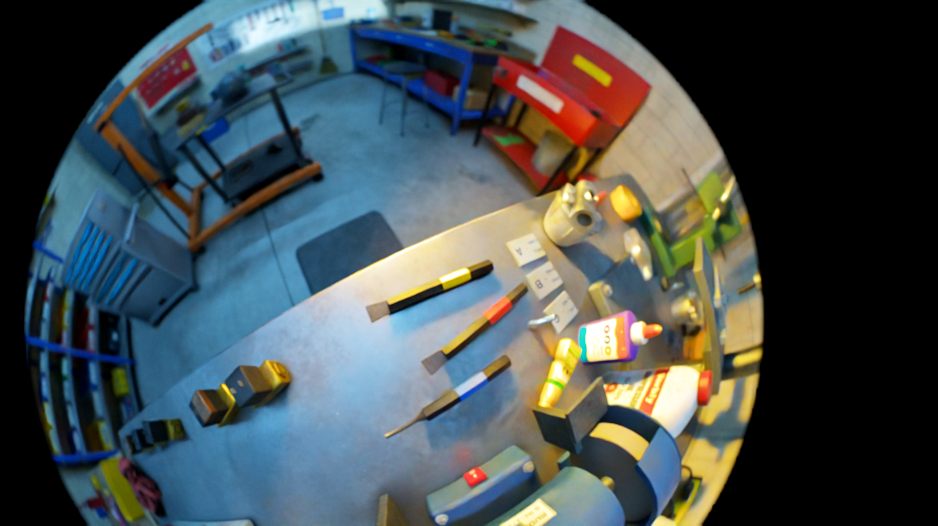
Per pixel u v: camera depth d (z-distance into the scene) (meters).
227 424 0.243
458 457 0.247
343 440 0.253
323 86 1.843
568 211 0.235
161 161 0.656
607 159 0.860
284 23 0.698
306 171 1.254
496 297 0.289
